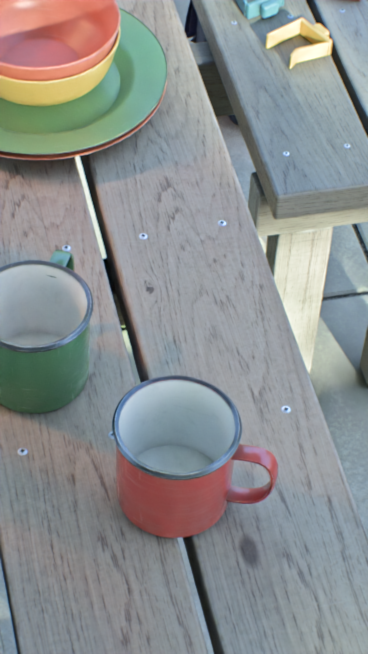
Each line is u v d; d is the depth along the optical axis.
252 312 1.257
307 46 1.929
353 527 1.123
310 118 1.872
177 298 1.264
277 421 1.184
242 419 1.184
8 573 1.087
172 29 1.493
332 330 2.252
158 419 1.136
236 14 2.000
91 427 1.174
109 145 1.352
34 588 1.079
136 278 1.276
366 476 2.083
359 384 2.187
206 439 1.144
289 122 1.865
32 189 1.341
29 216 1.319
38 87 1.335
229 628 1.064
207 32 2.012
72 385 1.172
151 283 1.273
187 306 1.258
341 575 1.096
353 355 2.222
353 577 1.095
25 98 1.351
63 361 1.143
